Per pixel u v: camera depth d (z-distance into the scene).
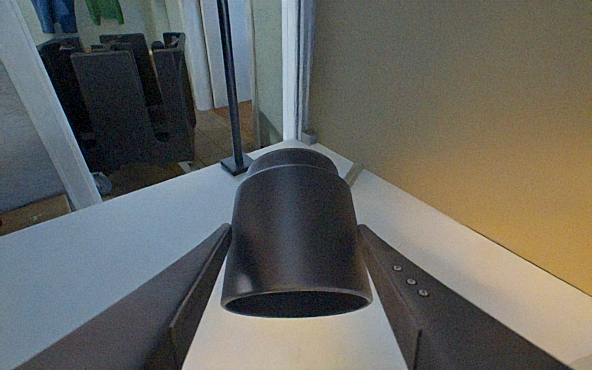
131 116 1.620
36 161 1.008
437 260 0.449
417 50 0.475
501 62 0.393
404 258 0.127
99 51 1.535
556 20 0.338
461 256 0.456
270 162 0.191
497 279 0.422
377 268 0.127
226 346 0.347
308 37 0.641
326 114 0.694
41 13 2.208
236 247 0.167
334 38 0.600
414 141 0.534
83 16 2.456
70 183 1.090
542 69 0.362
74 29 2.411
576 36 0.330
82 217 0.528
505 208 0.450
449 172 0.501
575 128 0.356
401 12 0.475
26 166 0.998
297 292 0.216
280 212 0.163
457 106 0.455
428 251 0.464
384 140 0.586
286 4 1.350
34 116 0.938
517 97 0.391
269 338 0.354
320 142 0.746
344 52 0.592
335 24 0.587
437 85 0.469
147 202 0.562
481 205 0.477
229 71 0.545
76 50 1.660
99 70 1.470
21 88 0.892
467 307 0.094
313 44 0.649
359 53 0.565
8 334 0.358
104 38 1.844
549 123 0.374
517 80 0.385
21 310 0.383
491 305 0.389
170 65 1.532
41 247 0.470
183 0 2.433
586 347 0.346
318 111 0.713
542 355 0.075
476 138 0.449
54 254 0.459
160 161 1.788
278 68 1.745
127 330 0.084
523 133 0.400
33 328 0.364
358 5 0.532
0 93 0.882
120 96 1.552
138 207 0.550
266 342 0.350
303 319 0.373
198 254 0.130
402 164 0.572
